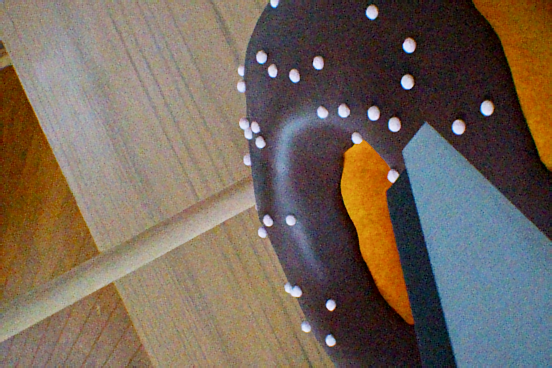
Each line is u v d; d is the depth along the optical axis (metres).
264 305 0.406
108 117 0.469
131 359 3.297
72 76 0.488
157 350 0.517
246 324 0.425
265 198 0.271
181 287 0.466
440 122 0.216
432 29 0.218
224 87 0.375
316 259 0.271
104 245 0.528
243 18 0.349
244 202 0.355
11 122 3.489
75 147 0.516
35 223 3.641
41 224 3.588
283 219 0.270
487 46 0.214
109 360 3.480
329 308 0.271
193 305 0.462
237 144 0.381
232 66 0.365
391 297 0.268
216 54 0.371
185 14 0.380
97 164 0.499
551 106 0.212
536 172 0.210
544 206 0.210
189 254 0.447
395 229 0.055
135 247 0.341
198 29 0.376
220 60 0.370
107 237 0.521
